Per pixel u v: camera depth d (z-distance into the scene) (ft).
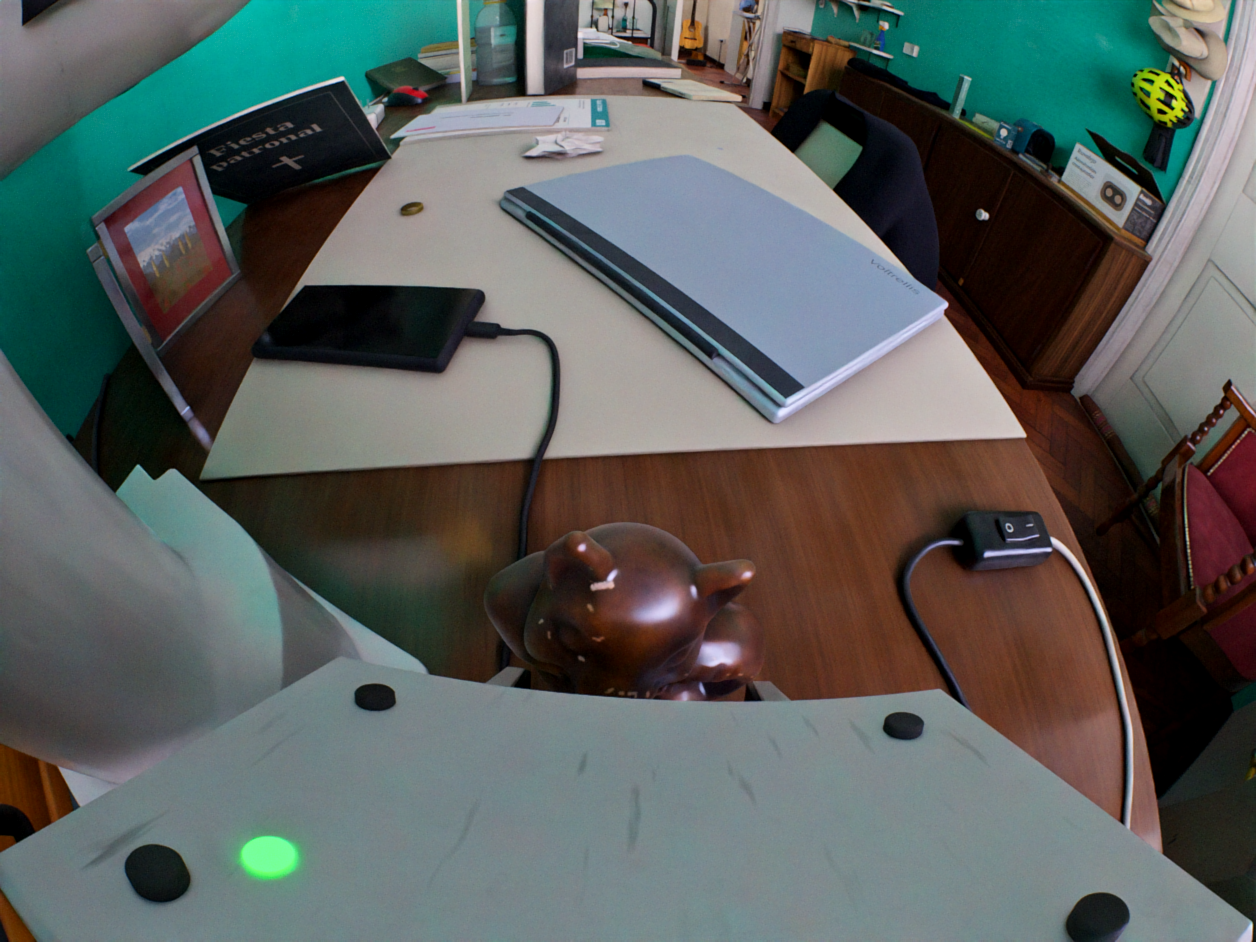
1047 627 0.668
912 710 0.212
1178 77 1.796
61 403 0.748
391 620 0.635
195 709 0.287
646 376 0.934
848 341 0.968
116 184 0.802
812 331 0.975
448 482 0.779
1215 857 0.473
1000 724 0.572
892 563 0.739
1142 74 2.053
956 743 0.172
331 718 0.175
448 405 0.863
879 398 0.952
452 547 0.712
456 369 0.919
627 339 0.996
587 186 1.345
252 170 1.195
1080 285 3.798
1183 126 2.007
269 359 0.923
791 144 2.641
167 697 0.256
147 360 0.667
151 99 0.809
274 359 0.923
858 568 0.732
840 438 0.877
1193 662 2.740
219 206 1.415
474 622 0.648
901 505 0.808
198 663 0.304
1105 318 4.063
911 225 2.024
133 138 0.803
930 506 0.811
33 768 0.251
